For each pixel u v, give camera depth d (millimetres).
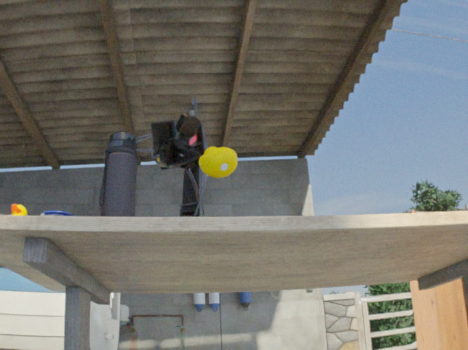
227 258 988
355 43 3806
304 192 5531
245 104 4650
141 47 3554
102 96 4144
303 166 5683
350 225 803
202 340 4648
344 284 1548
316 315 4904
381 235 868
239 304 4863
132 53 3663
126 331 4584
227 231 773
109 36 3188
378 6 3254
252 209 5356
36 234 752
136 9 3178
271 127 5191
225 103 4608
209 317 4763
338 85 4274
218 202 5342
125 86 4049
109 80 3967
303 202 5473
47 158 4987
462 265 1302
